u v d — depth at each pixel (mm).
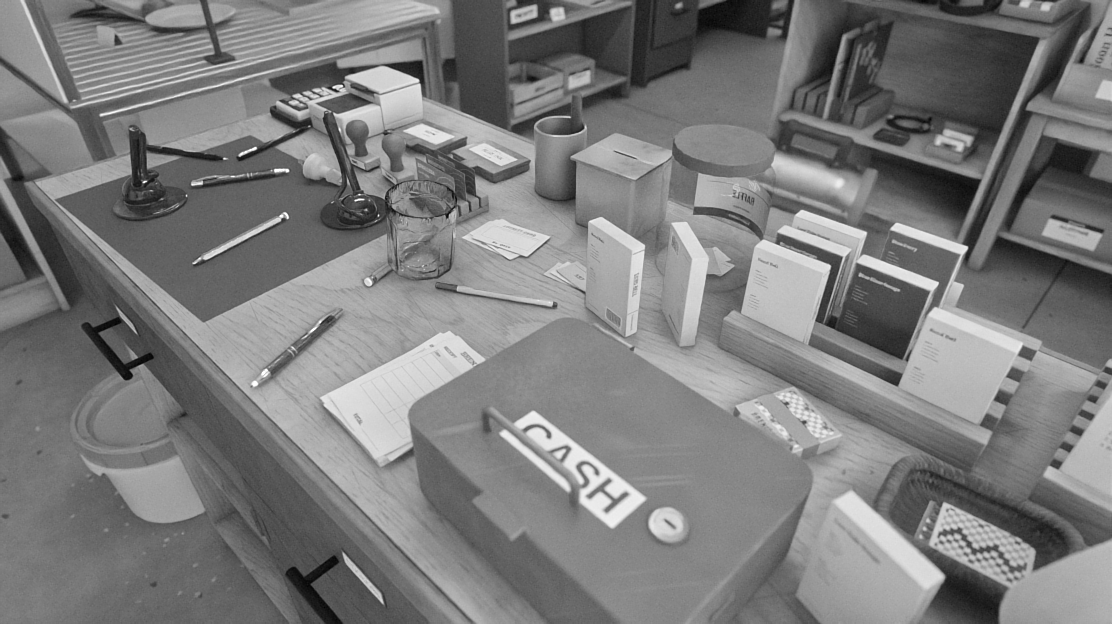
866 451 610
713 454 486
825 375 644
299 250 864
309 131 1157
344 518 561
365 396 648
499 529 433
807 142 2739
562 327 598
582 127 952
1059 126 2104
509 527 431
